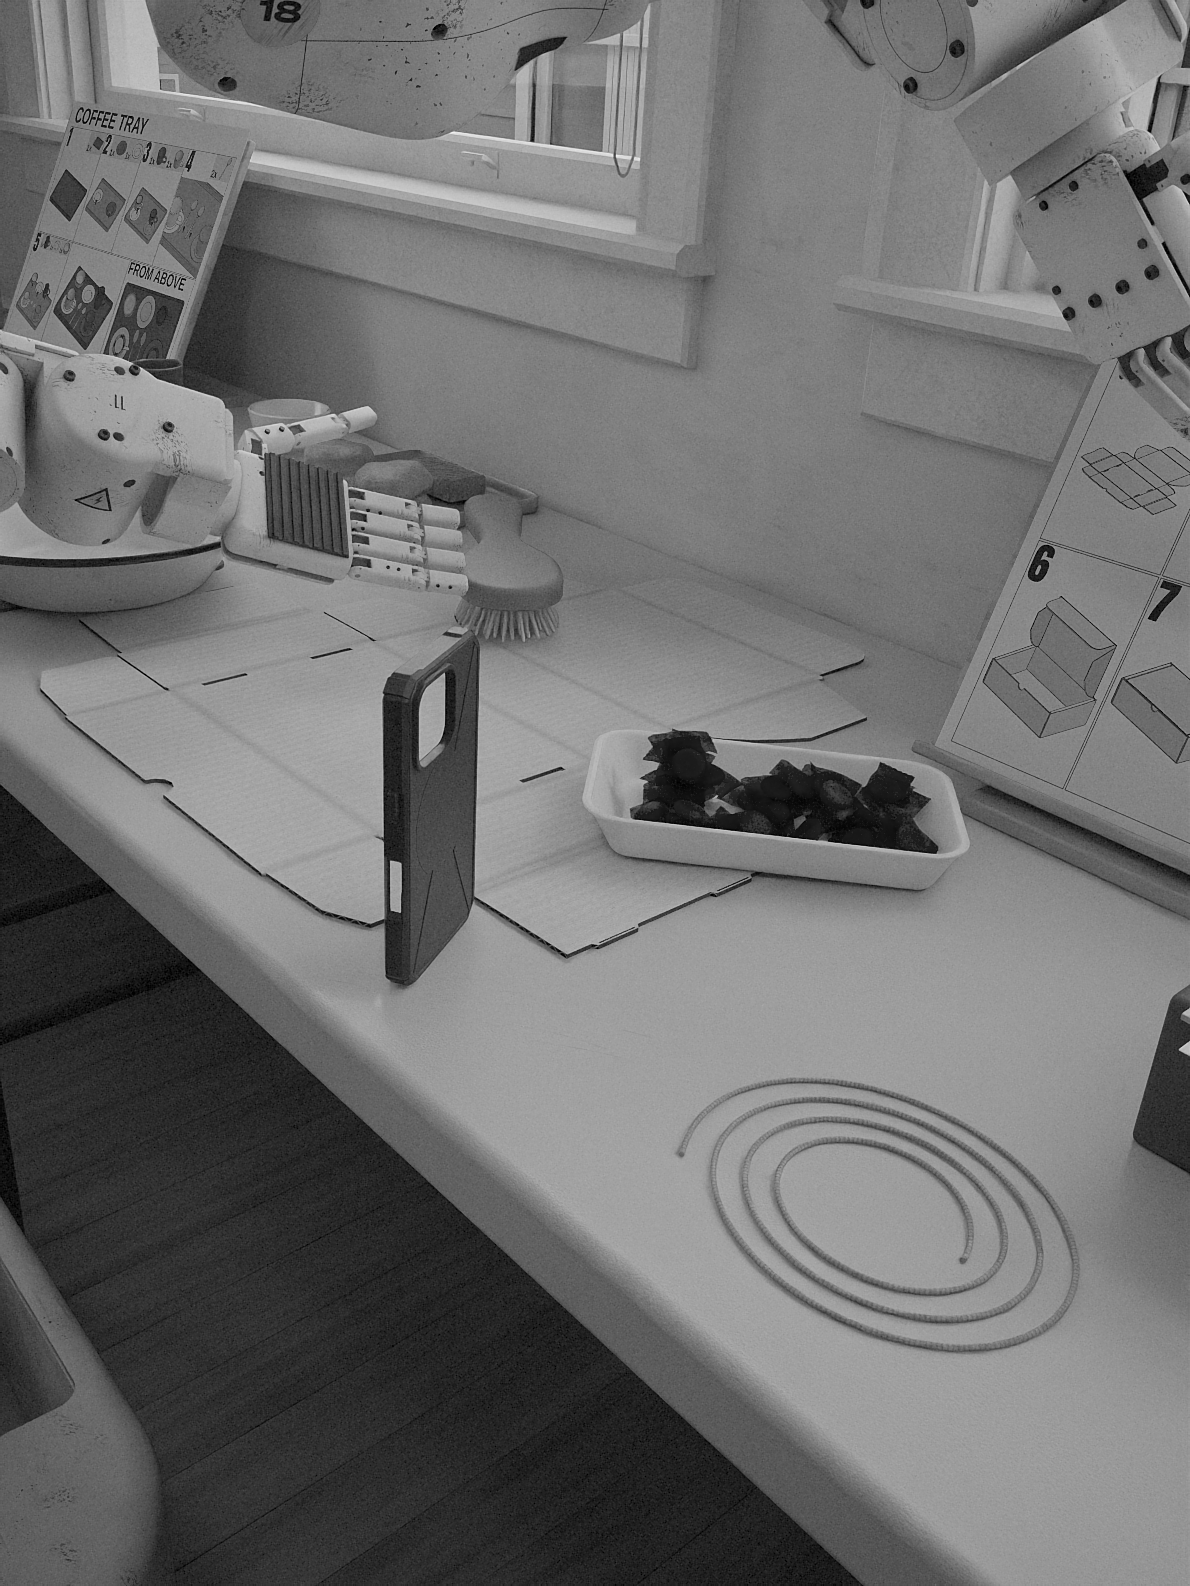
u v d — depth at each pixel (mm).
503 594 1047
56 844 2252
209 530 954
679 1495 1305
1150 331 656
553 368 1361
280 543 974
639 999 695
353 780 873
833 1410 492
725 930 754
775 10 1076
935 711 1020
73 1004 1385
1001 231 1003
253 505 974
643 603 1173
